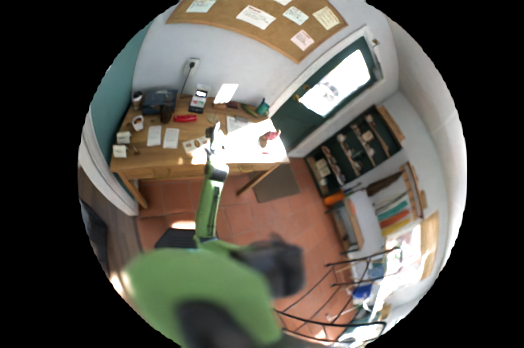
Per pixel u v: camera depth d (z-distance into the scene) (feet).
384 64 2.244
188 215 3.310
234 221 4.176
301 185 7.291
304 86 3.310
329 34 1.518
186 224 3.139
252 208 4.845
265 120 3.411
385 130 5.243
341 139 6.798
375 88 3.772
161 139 1.478
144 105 1.166
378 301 2.291
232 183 4.830
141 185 2.568
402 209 4.605
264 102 3.276
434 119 1.653
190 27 0.713
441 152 1.916
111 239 0.907
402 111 4.088
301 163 8.360
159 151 1.402
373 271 3.828
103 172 0.549
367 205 6.463
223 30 1.138
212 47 1.433
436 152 2.486
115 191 0.958
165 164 1.411
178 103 1.920
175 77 1.623
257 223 4.657
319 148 8.024
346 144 6.862
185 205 3.387
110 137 0.706
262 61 2.205
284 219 5.482
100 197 1.007
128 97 0.990
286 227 5.335
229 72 2.208
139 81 1.017
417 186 3.520
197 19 0.594
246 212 4.616
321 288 4.542
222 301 0.265
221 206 4.153
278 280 0.501
